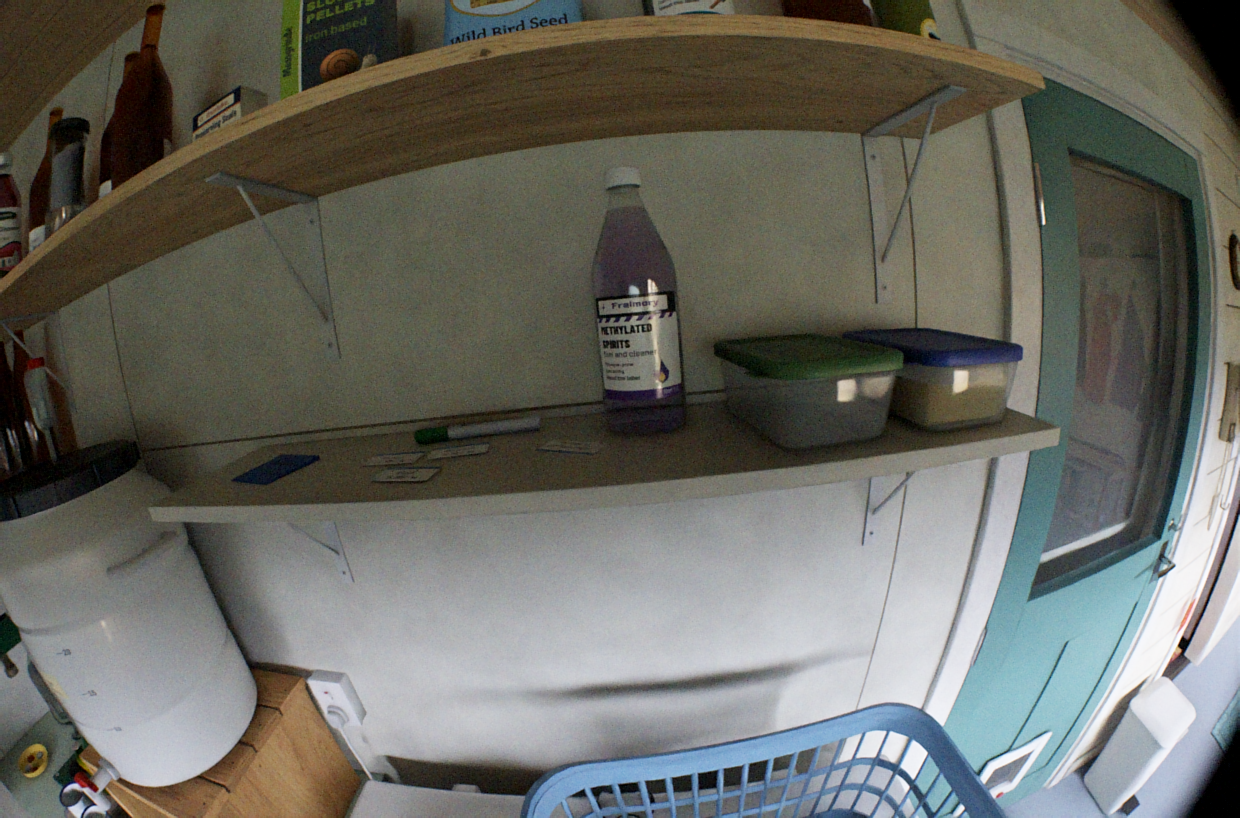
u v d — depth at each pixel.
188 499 0.393
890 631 0.613
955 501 0.550
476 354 0.539
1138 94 0.306
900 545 0.572
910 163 0.441
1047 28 0.335
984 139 0.417
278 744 0.572
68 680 0.317
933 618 0.605
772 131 0.449
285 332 0.545
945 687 0.628
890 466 0.319
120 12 0.353
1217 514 0.509
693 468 0.347
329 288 0.527
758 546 0.583
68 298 0.518
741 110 0.391
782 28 0.241
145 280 0.535
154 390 0.582
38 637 0.300
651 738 0.693
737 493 0.331
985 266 0.463
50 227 0.325
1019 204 0.420
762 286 0.498
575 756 0.717
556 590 0.618
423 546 0.613
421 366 0.547
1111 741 0.652
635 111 0.390
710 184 0.472
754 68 0.297
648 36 0.251
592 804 0.476
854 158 0.448
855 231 0.471
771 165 0.460
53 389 0.603
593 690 0.666
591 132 0.441
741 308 0.506
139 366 0.574
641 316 0.407
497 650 0.655
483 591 0.626
